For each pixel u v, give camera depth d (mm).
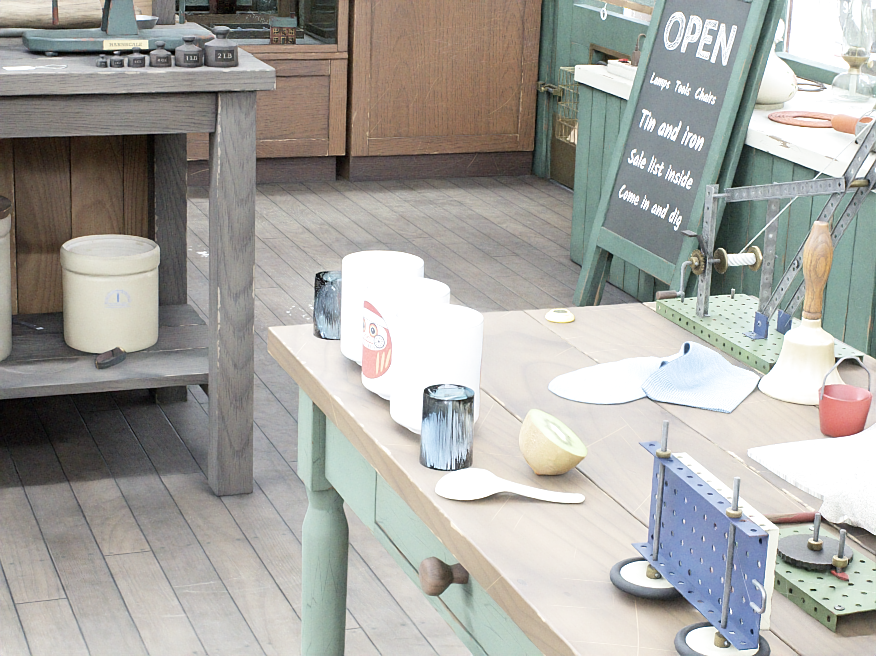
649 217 4432
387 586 3030
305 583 1829
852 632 1179
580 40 5991
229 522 3268
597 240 4647
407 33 6064
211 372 3355
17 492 3367
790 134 4113
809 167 3953
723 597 1121
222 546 3164
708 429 1552
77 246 3539
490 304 4734
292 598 2971
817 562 1235
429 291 1614
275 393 3973
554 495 1377
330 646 1841
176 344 3551
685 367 1652
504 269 5090
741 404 1620
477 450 1480
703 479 1176
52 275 3839
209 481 3430
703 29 4337
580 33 5988
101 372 3365
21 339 3544
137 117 3145
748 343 1758
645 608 1202
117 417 3785
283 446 3655
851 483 1417
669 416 1581
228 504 3350
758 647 1125
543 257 5240
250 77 3165
